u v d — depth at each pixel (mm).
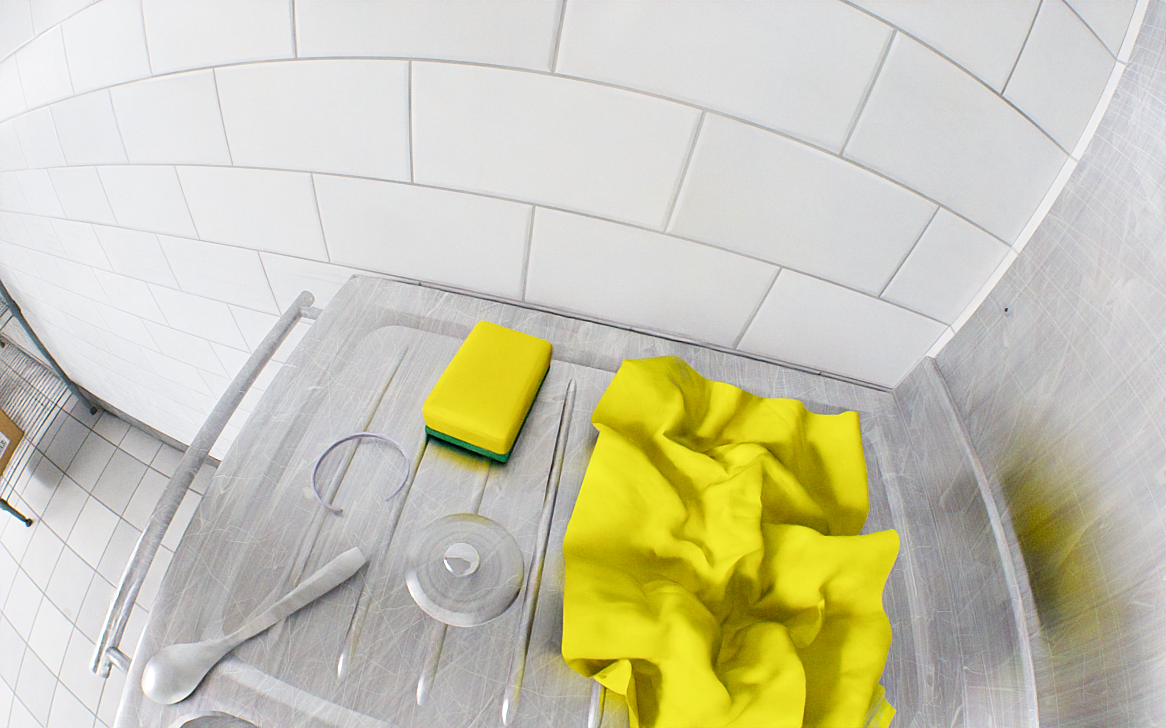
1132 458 123
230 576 180
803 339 373
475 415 255
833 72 210
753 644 183
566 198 307
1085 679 96
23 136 235
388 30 222
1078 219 181
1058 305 202
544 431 296
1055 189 205
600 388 331
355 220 339
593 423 282
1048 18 125
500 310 358
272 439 241
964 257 278
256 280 407
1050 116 173
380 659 178
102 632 127
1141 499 108
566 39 224
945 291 305
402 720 158
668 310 372
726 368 362
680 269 339
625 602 184
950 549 251
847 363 386
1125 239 139
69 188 312
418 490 249
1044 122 178
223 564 180
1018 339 241
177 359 575
